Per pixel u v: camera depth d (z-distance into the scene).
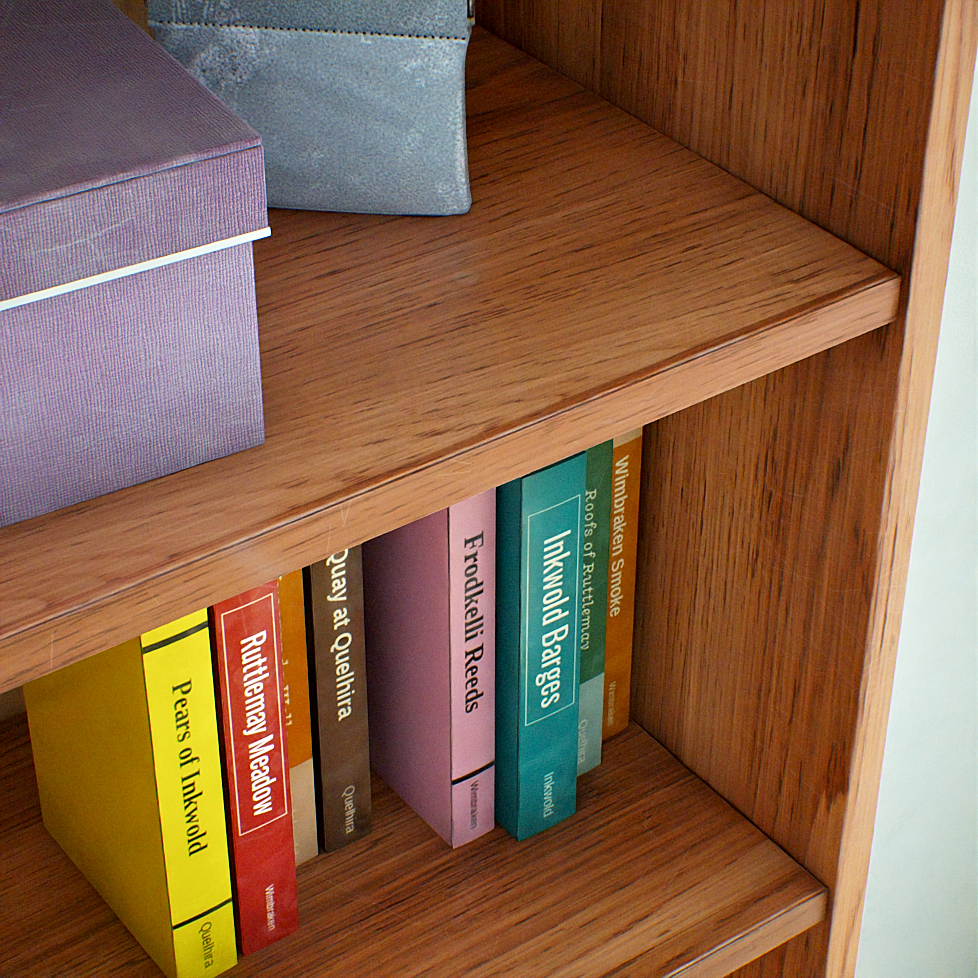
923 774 1.564
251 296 0.658
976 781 1.612
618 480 0.926
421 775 0.949
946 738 1.559
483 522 0.864
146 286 0.638
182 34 0.771
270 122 0.778
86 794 0.897
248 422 0.680
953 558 1.458
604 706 0.992
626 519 0.941
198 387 0.664
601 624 0.945
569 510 0.871
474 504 0.856
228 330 0.660
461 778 0.930
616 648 0.978
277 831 0.877
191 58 0.773
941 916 1.676
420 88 0.768
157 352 0.651
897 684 1.490
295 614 0.871
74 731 0.882
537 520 0.863
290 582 0.861
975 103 1.255
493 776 0.942
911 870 1.617
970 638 1.516
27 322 0.624
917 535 1.422
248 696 0.832
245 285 0.655
